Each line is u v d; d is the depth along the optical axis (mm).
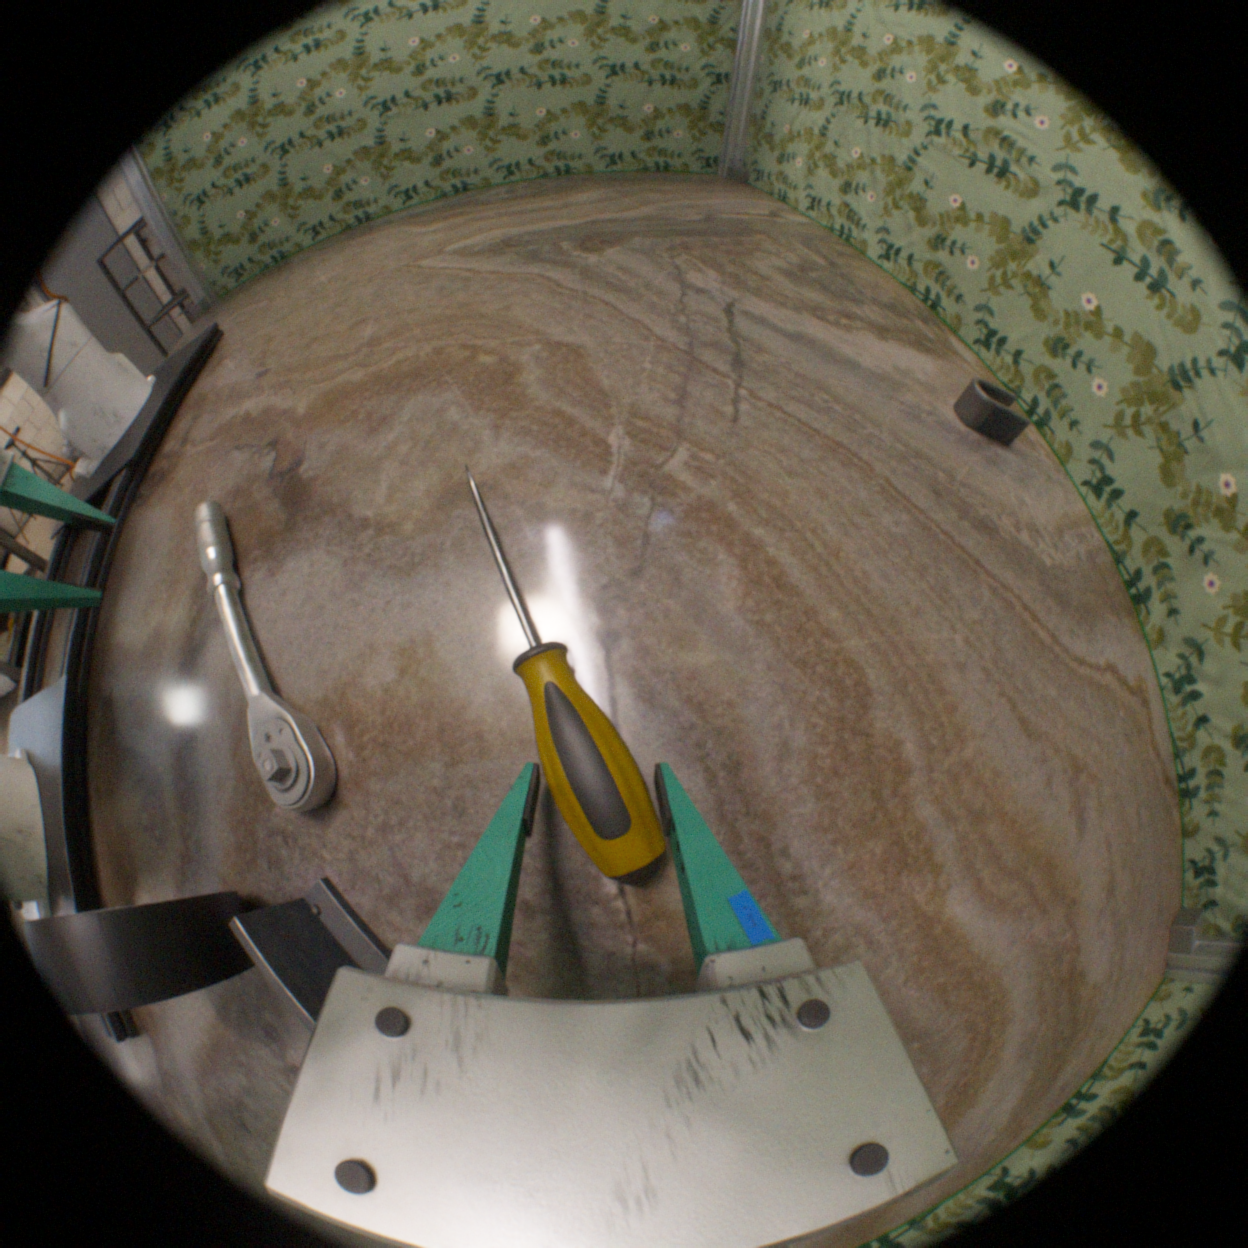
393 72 206
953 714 188
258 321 349
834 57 181
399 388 263
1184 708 160
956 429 273
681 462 237
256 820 154
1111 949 114
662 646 197
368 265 379
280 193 330
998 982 126
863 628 204
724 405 258
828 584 212
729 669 194
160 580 201
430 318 302
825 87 245
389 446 240
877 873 159
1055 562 231
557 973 142
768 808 172
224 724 170
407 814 165
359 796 165
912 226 315
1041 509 250
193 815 147
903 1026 125
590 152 504
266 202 329
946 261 302
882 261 399
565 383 261
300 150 269
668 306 306
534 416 249
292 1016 112
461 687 187
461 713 183
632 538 217
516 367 268
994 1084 90
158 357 1344
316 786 149
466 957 71
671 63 312
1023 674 197
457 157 439
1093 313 163
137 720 161
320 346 298
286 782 143
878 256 400
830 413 262
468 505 223
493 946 77
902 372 295
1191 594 150
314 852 152
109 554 201
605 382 262
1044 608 215
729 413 255
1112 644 207
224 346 335
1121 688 193
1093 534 249
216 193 234
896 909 152
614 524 220
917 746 182
